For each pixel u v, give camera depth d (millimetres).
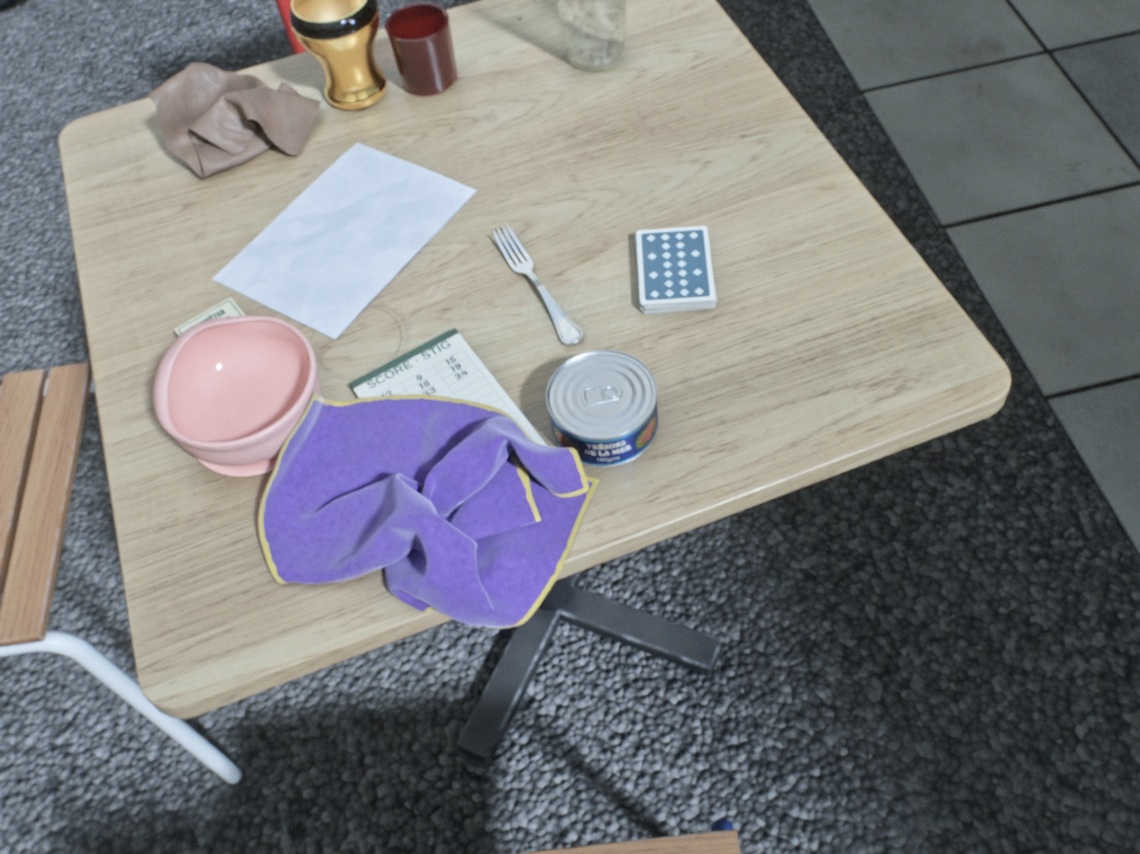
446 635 1602
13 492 1243
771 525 1664
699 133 1071
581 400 849
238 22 2527
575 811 1443
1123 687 1480
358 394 907
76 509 1782
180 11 2571
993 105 2163
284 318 974
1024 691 1487
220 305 966
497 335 943
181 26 2536
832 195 1008
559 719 1516
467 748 1465
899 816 1407
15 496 1241
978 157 2083
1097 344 1811
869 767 1445
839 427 861
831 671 1525
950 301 925
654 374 905
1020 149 2086
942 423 860
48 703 1590
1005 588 1575
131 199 1081
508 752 1495
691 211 1010
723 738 1483
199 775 1511
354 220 1036
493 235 1013
